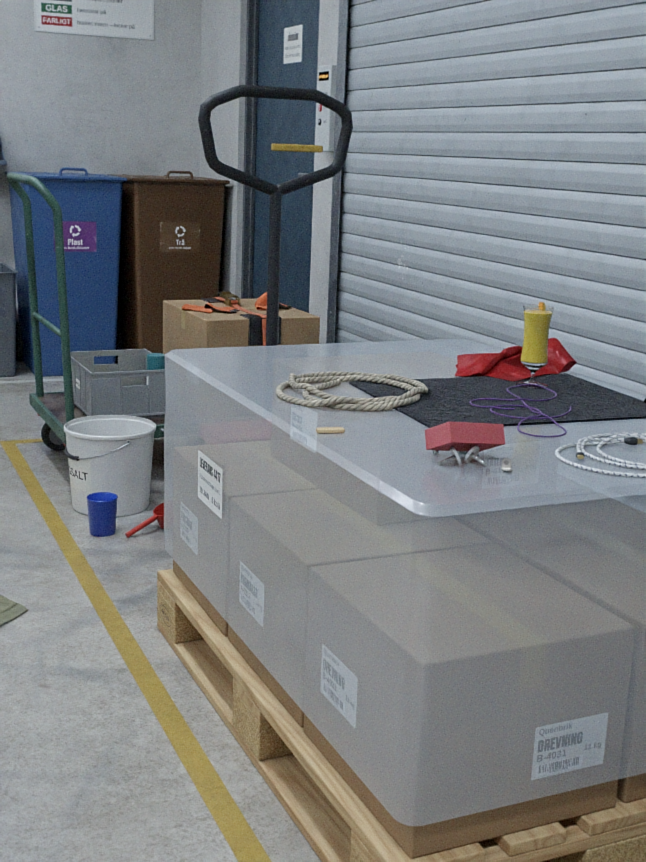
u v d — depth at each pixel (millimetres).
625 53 2674
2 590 2816
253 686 2057
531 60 3029
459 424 1609
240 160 5421
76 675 2384
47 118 5613
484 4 3231
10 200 5530
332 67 4197
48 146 5646
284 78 5015
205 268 5543
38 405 3949
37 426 4438
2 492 3595
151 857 1786
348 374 2229
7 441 4199
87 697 2291
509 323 3211
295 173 4967
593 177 2816
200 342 3811
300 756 1842
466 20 3319
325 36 4391
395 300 3852
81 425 3523
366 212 4021
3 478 3743
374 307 4006
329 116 4240
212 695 2275
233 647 2215
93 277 5335
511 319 3207
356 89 4043
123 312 5751
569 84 2882
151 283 5455
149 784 1989
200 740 2143
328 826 1848
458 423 1609
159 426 3702
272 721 1953
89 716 2216
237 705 2124
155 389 3774
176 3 5729
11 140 5570
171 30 5751
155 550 3134
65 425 3439
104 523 3215
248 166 5416
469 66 3319
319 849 1792
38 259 5211
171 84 5816
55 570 2961
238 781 2009
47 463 3936
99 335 5424
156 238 5404
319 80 4298
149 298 5472
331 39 4342
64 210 5196
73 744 2111
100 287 5362
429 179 3602
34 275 3945
